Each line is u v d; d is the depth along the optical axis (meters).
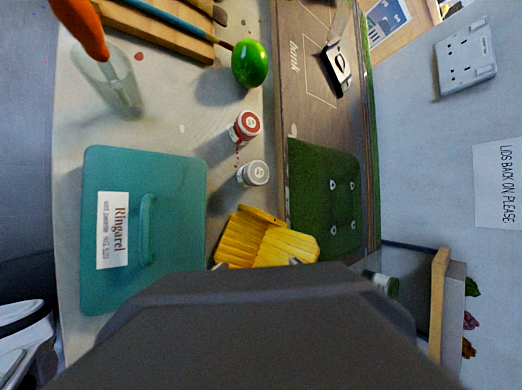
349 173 0.266
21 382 0.220
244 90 0.217
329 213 0.230
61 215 0.118
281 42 0.227
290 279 0.054
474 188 0.312
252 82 0.189
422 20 1.108
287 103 0.230
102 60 0.088
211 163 0.190
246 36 0.220
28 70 0.543
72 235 0.122
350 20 0.363
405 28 1.172
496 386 0.276
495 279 0.287
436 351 0.270
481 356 0.298
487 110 0.290
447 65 0.321
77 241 0.123
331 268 0.060
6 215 0.514
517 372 0.256
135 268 0.126
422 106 0.385
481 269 0.304
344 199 0.254
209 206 0.187
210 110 0.190
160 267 0.136
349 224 0.263
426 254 0.388
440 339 0.267
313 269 0.061
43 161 0.571
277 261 0.187
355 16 0.373
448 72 0.321
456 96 0.329
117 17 0.129
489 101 0.287
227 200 0.200
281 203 0.235
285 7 0.235
